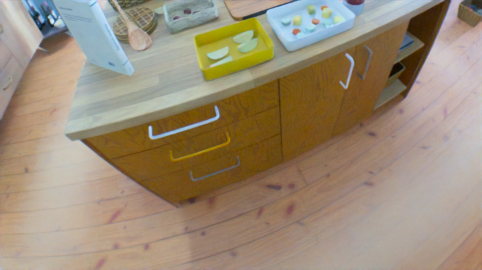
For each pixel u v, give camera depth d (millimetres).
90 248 690
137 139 567
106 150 544
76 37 590
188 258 727
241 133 741
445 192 829
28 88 1577
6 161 978
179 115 579
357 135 1218
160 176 712
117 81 592
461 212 720
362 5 753
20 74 1443
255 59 610
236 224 871
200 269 688
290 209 920
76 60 1908
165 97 546
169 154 657
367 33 699
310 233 812
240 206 947
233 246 782
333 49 662
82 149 1170
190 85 578
